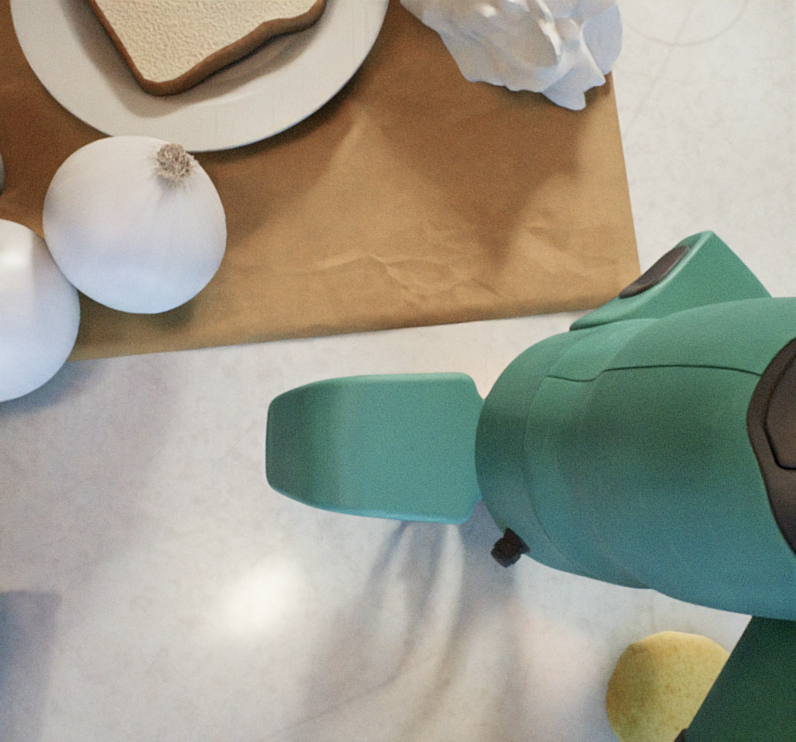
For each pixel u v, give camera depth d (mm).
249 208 639
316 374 623
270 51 647
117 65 643
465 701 594
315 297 630
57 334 579
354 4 639
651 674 583
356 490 458
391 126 644
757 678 356
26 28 640
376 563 606
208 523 612
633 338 360
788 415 286
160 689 599
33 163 646
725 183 635
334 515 611
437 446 466
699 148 638
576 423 369
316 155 643
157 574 608
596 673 594
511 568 604
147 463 618
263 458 617
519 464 400
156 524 612
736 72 645
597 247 630
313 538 609
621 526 340
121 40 632
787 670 349
